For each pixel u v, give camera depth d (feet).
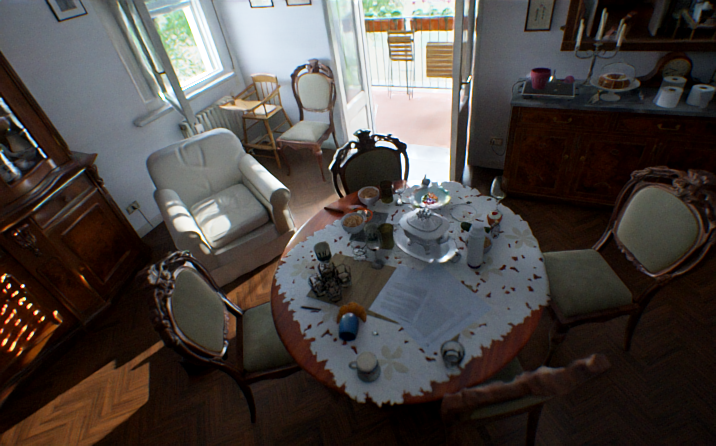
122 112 10.209
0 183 6.934
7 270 7.100
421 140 14.172
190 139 9.928
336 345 4.803
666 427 5.854
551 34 9.196
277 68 13.155
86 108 9.377
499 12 9.351
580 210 10.050
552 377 3.228
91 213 8.697
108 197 9.250
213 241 8.753
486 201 6.775
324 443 6.238
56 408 7.282
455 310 5.006
